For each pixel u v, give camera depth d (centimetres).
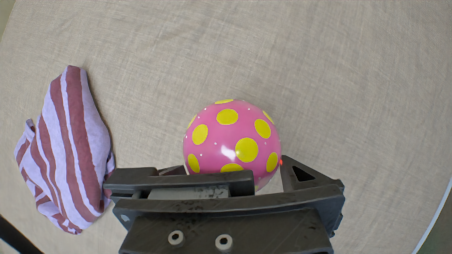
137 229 6.2
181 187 8.2
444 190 21.9
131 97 22.1
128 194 9.2
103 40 21.4
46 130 19.1
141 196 8.6
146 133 22.4
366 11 19.8
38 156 19.0
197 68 21.5
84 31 21.4
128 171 9.6
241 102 12.6
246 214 6.3
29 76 22.3
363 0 19.7
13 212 25.6
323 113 21.5
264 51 21.1
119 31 21.3
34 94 22.5
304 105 21.5
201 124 11.5
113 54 21.6
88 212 19.4
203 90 21.7
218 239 5.3
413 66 20.2
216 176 8.2
